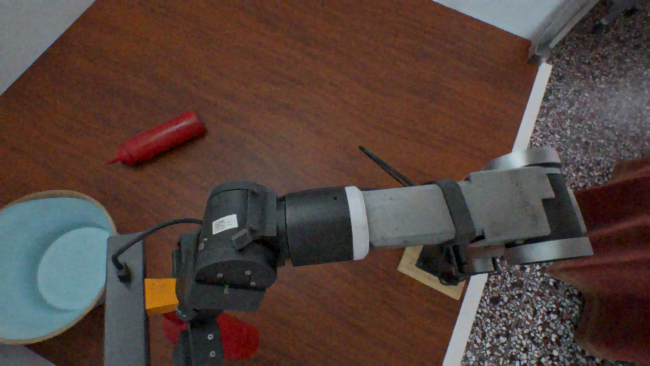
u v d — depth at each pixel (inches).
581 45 75.75
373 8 34.90
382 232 9.54
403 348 24.29
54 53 30.97
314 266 25.87
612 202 52.63
